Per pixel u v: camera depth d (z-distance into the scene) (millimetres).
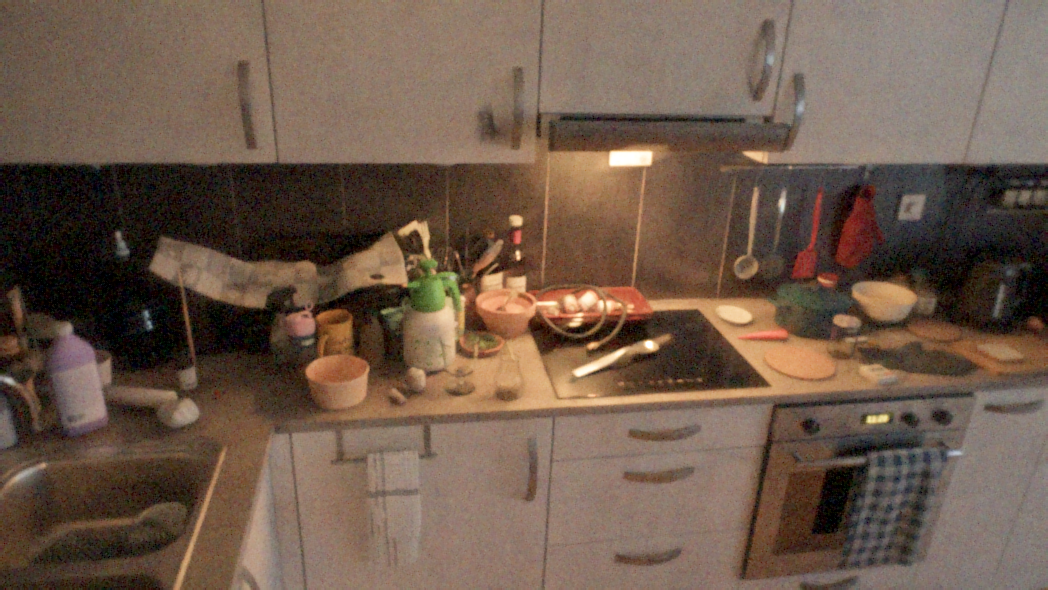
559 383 1908
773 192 2371
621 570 2092
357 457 1797
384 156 1783
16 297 1660
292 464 1781
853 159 2002
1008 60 1966
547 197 2248
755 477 2042
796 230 2439
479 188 2199
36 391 1755
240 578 1414
